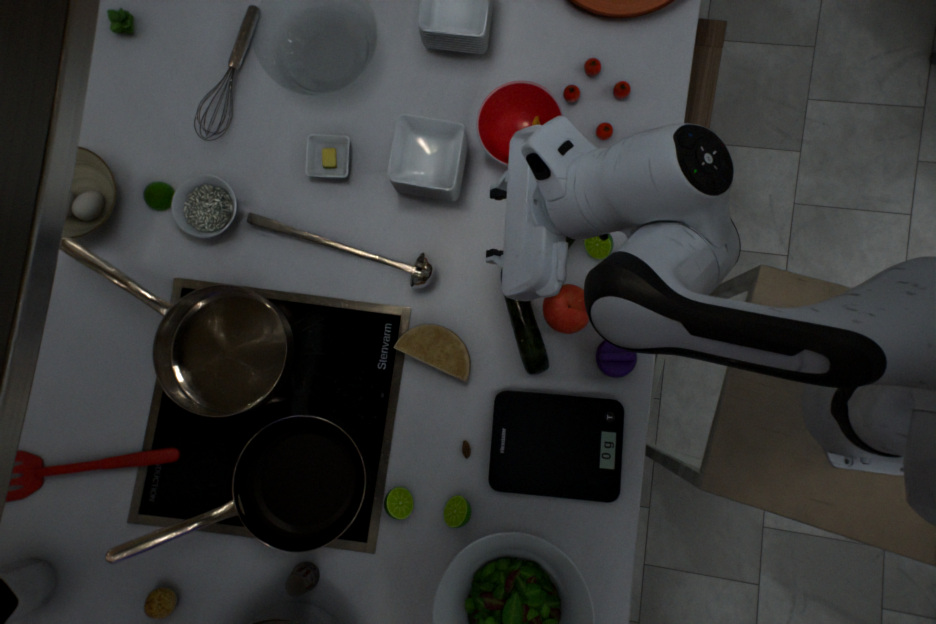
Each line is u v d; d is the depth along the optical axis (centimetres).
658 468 224.9
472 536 135.8
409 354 136.3
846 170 230.4
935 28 233.1
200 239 143.4
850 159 230.7
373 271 141.2
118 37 147.7
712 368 226.9
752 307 69.2
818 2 235.6
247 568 137.3
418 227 141.6
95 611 137.9
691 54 142.0
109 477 140.0
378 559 136.2
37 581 133.6
